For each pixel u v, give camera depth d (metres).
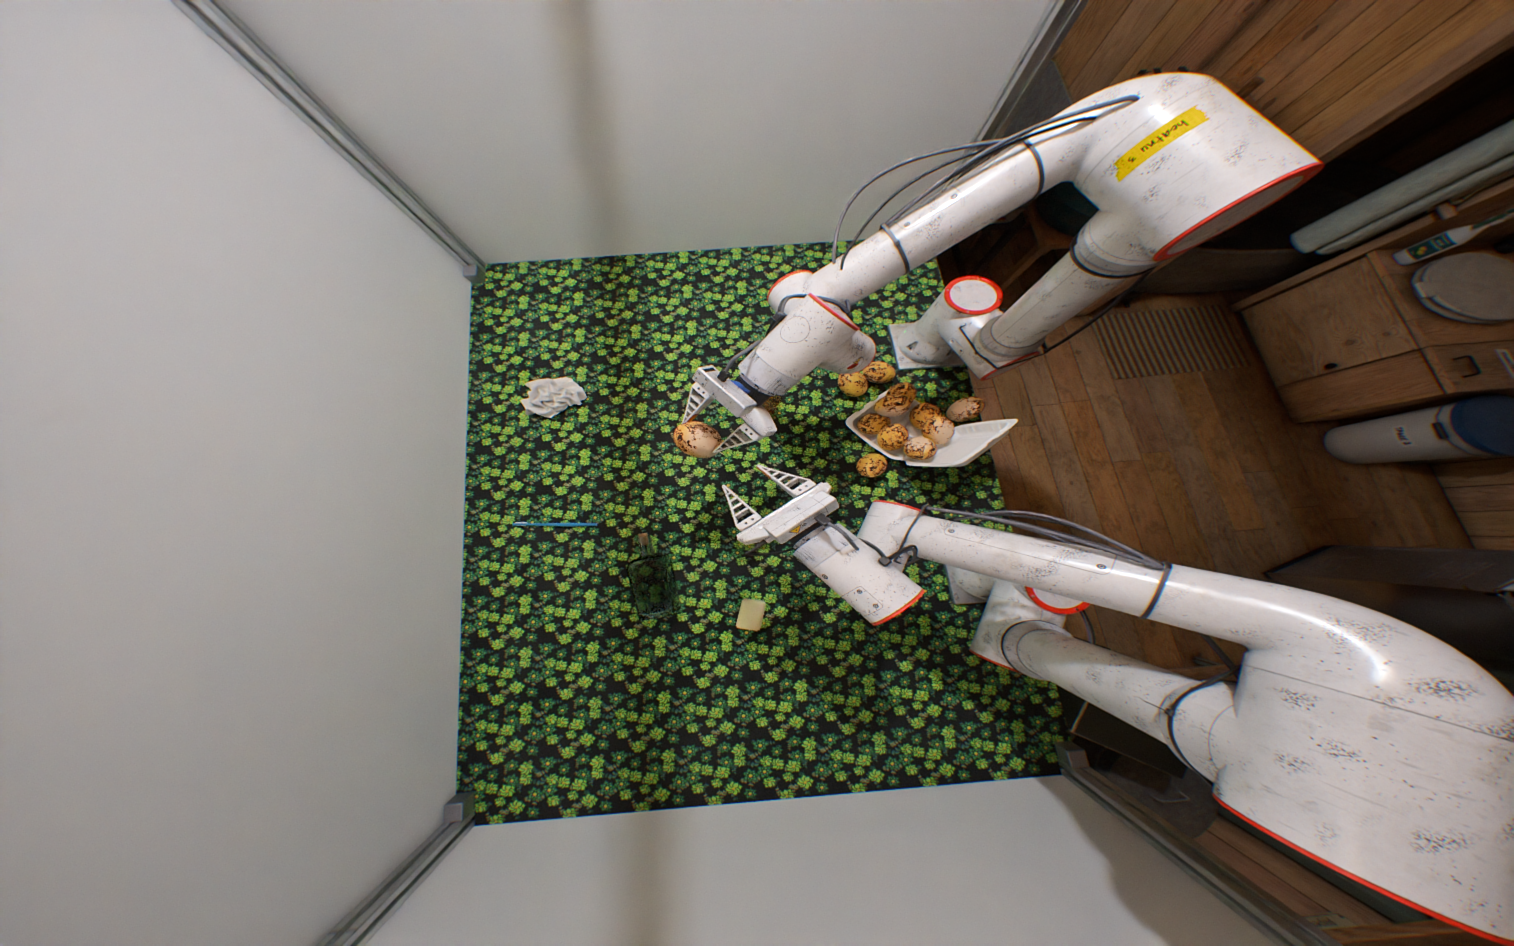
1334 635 0.289
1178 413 1.780
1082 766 0.764
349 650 0.621
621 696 0.825
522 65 0.628
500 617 0.860
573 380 0.986
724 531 0.902
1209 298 1.913
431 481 0.828
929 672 0.835
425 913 0.594
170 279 0.473
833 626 0.856
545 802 0.782
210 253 0.514
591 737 0.808
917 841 0.657
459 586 0.867
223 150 0.543
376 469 0.707
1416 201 1.280
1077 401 1.795
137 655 0.411
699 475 0.931
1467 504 1.646
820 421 0.961
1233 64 1.234
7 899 0.327
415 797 0.699
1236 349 1.847
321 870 0.546
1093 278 0.511
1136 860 0.593
